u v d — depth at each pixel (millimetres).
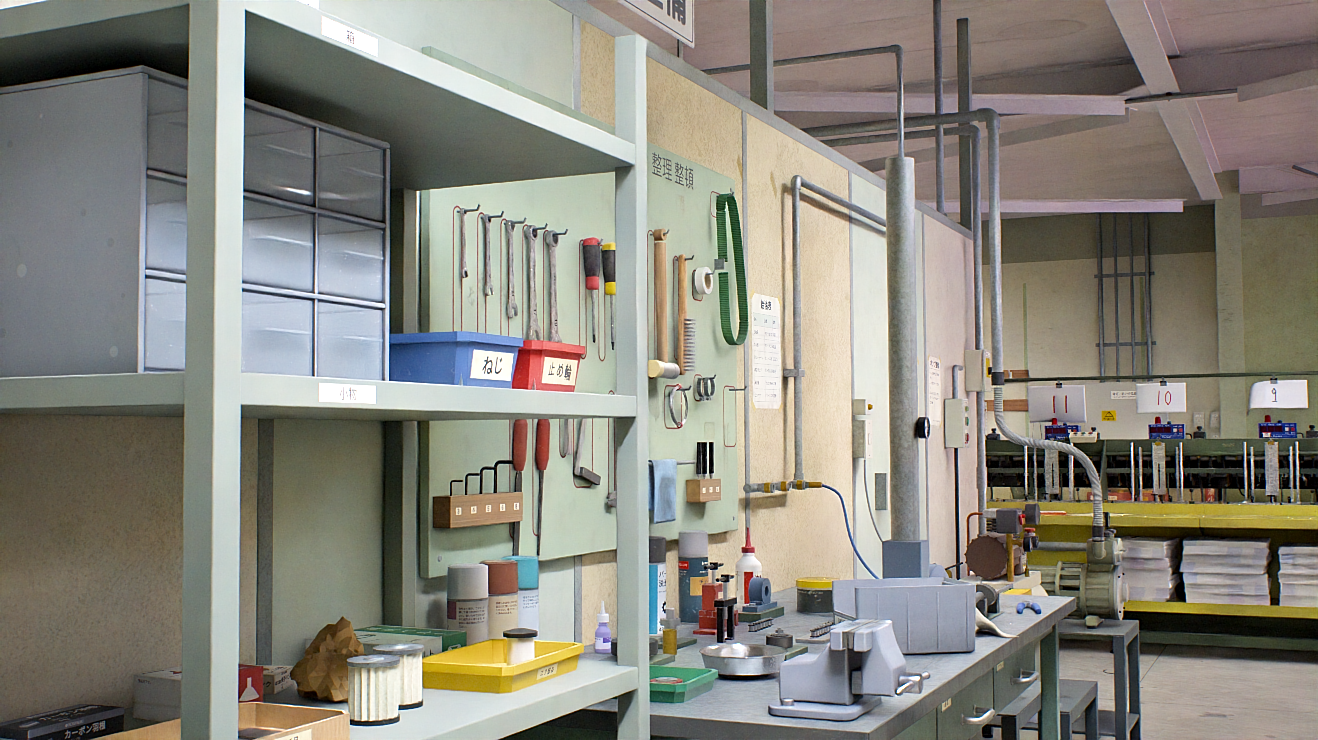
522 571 2385
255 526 1915
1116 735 5146
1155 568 7866
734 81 7119
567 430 2647
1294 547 7600
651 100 3107
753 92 3804
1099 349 11192
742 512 3528
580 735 2137
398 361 1746
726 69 5135
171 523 1775
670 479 2983
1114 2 5248
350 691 1587
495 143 1863
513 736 2186
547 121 1786
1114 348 11181
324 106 1652
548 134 1811
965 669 2433
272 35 1364
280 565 1959
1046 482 8711
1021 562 4870
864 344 4521
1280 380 9350
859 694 2077
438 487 2275
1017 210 9537
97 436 1671
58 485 1617
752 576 3307
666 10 3216
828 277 4205
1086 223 11316
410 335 1732
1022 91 6996
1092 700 4957
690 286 3216
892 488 3886
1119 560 5428
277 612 1950
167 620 1764
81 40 1376
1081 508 8365
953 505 5556
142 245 1345
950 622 2610
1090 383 11106
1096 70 6849
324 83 1547
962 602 2616
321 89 1573
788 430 3851
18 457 1568
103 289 1359
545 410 1761
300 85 1555
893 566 3858
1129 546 7954
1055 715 3481
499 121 1736
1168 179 9871
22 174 1413
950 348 5582
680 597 3064
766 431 3697
